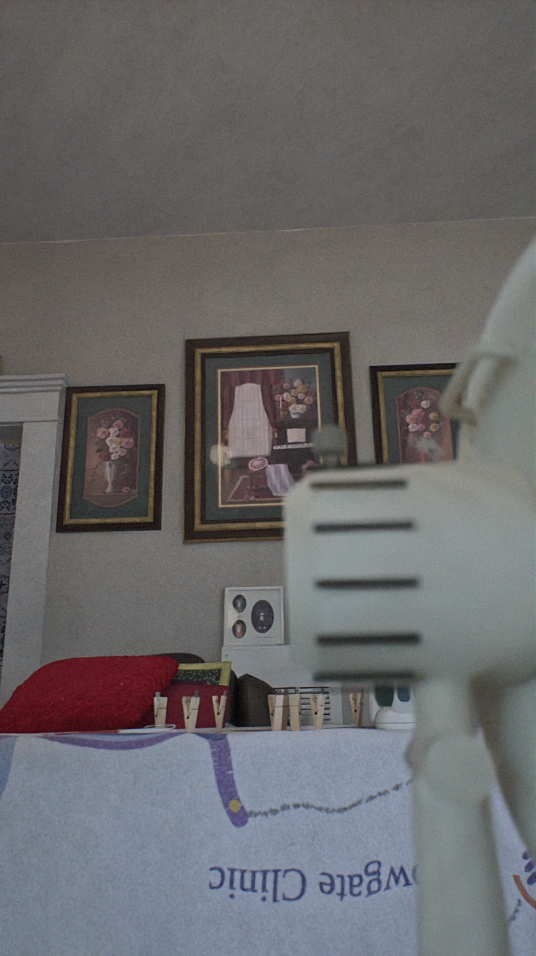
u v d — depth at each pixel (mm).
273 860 1105
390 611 337
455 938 325
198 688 1880
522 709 382
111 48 2191
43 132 2509
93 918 1053
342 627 340
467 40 2192
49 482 2753
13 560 2668
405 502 351
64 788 1120
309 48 2206
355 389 2824
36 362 2932
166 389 2866
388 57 2243
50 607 2629
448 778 339
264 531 2643
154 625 2590
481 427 449
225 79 2309
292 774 1144
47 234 3058
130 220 2979
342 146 2602
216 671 1986
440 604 334
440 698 360
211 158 2646
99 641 2583
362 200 2889
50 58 2221
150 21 2107
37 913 1074
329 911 1093
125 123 2477
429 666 350
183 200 2866
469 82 2342
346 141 2579
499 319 418
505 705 406
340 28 2142
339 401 2778
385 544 340
